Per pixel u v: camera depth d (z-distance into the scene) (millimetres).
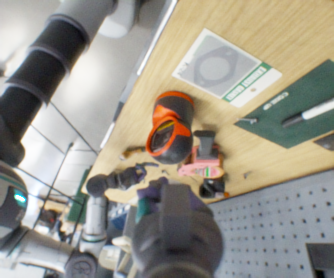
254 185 790
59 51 596
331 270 294
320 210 565
